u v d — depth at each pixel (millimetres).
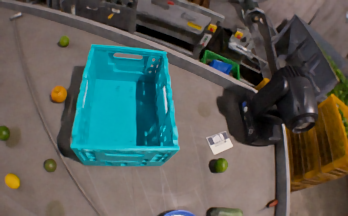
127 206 535
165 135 591
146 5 1531
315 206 1543
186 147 724
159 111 683
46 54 742
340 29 2128
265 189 721
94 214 484
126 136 662
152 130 710
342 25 2055
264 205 674
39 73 678
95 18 1738
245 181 716
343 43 2292
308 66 1762
